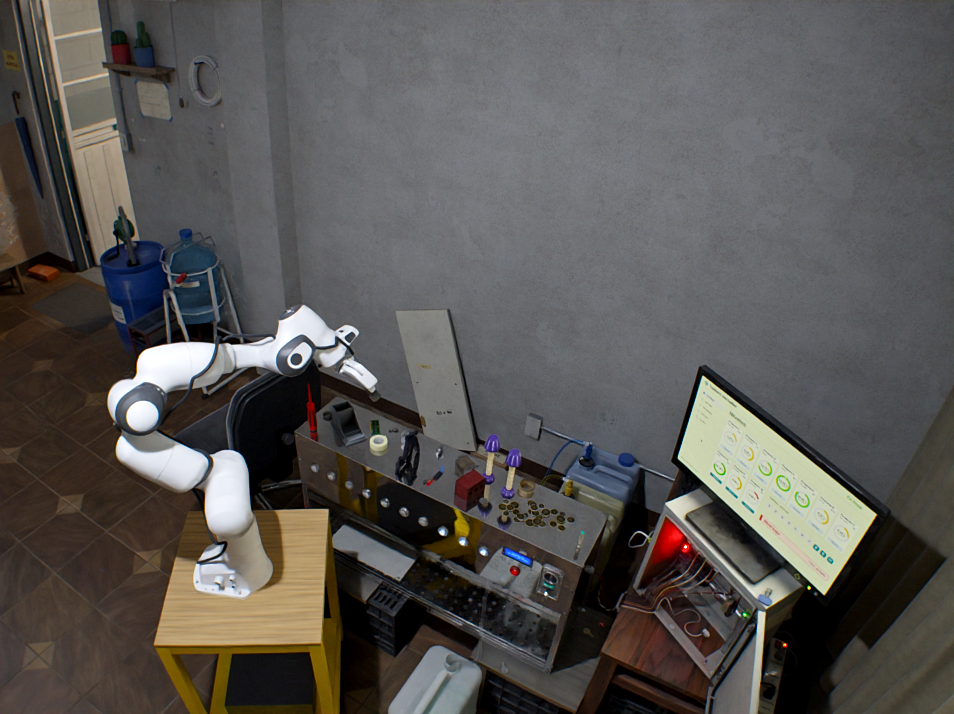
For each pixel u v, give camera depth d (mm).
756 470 1567
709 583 1934
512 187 2493
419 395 3238
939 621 1292
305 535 1905
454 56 2326
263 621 1657
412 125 2565
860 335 2111
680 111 2045
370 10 2385
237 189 3060
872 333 2086
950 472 1541
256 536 1671
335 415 2046
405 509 1969
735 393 1565
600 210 2365
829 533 1406
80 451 3112
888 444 2245
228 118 2854
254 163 2917
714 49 1895
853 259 2002
